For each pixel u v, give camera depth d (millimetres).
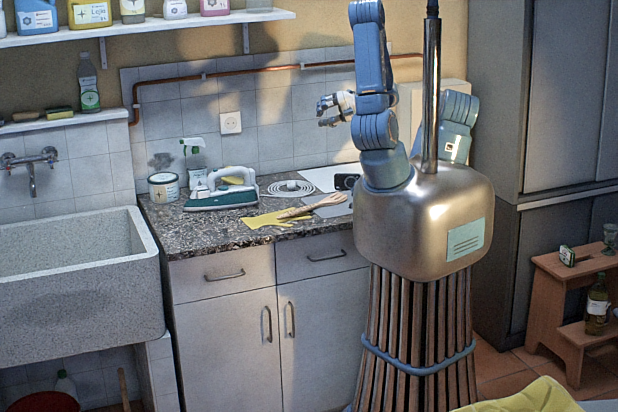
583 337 2987
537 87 2960
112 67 2706
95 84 2633
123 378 2562
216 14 2617
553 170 3132
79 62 2656
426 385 2303
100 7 2448
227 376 2633
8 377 2838
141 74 2745
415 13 3084
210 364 2591
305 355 2726
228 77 2873
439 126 2279
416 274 2141
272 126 3006
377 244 2220
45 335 2315
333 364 2788
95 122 2650
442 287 2236
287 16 2626
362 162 2133
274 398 2740
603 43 3016
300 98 3011
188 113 2861
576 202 3243
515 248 3226
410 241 2108
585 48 2988
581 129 3118
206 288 2488
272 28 2882
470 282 2328
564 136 3095
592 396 2988
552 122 3046
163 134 2852
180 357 2538
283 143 3048
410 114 3080
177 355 2564
